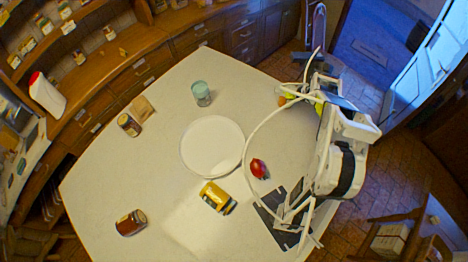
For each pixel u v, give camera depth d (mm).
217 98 791
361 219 1115
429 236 409
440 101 1027
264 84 829
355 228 1085
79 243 961
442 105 1149
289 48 2122
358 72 1931
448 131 1003
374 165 1334
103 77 670
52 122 554
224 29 1155
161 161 647
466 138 806
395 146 1412
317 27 1255
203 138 685
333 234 1084
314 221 530
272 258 476
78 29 646
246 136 695
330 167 218
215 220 543
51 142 541
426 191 1133
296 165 633
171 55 964
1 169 364
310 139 683
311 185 270
